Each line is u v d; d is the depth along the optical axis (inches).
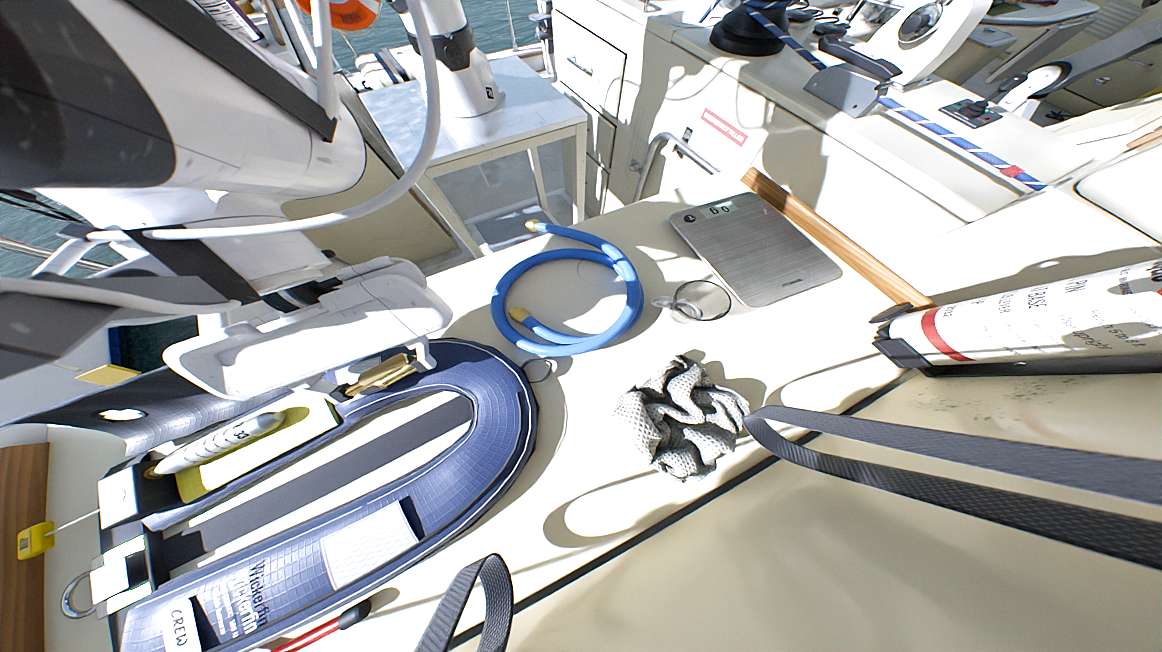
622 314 12.12
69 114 2.70
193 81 3.55
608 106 31.86
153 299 4.23
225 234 5.47
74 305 3.51
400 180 5.60
